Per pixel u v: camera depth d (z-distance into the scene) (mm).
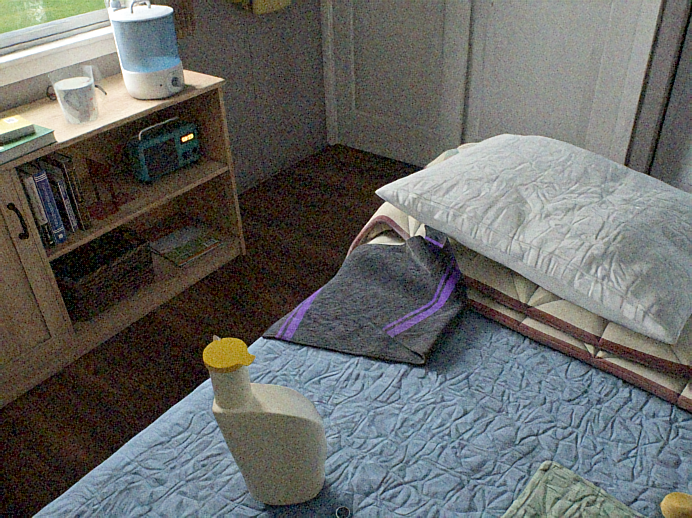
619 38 2294
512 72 2617
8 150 1607
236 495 887
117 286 2105
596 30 2334
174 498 888
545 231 1110
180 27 2268
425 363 1087
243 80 2738
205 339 2098
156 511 872
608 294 1010
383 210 1402
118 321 2126
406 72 2895
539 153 1314
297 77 3016
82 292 2001
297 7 2860
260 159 2994
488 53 2648
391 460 930
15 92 1963
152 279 2231
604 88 2414
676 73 2276
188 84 2089
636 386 1035
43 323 1879
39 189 1771
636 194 1173
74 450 1725
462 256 1258
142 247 2125
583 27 2356
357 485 894
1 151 1591
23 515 1558
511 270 1220
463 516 848
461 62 2697
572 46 2415
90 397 1892
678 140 2388
